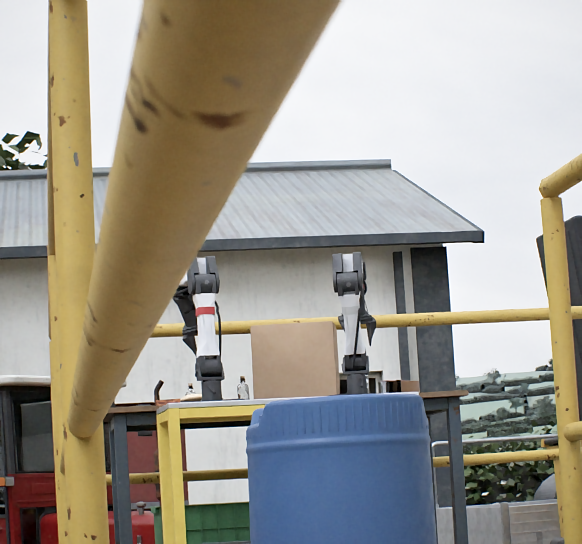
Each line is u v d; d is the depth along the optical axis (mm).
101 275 635
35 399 10433
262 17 273
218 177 411
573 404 3364
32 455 10315
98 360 911
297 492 2912
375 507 2896
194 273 5071
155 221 471
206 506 5267
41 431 10415
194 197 430
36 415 10411
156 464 10149
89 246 1854
